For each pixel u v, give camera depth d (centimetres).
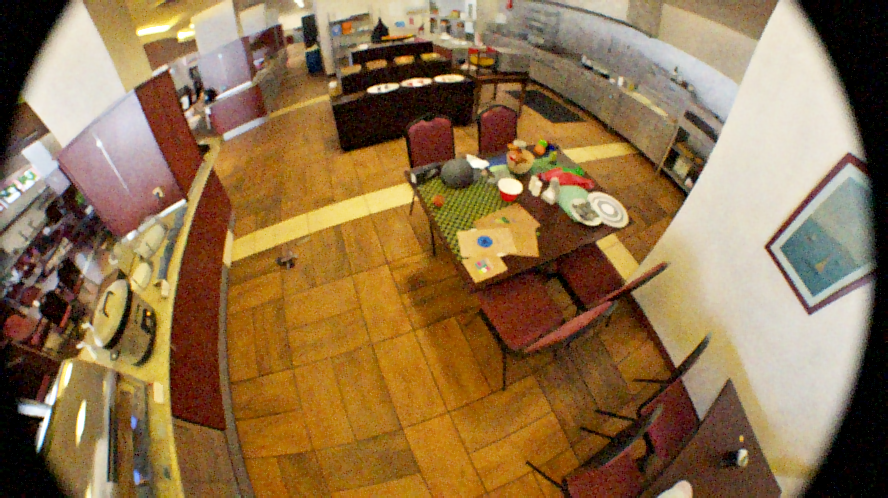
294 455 130.2
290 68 739.6
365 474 127.5
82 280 153.6
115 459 25.9
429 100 313.5
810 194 33.4
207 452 87.7
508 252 133.9
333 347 180.3
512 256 132.9
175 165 131.1
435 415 153.0
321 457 132.0
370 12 475.1
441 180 168.6
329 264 223.7
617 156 335.4
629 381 154.3
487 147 222.1
